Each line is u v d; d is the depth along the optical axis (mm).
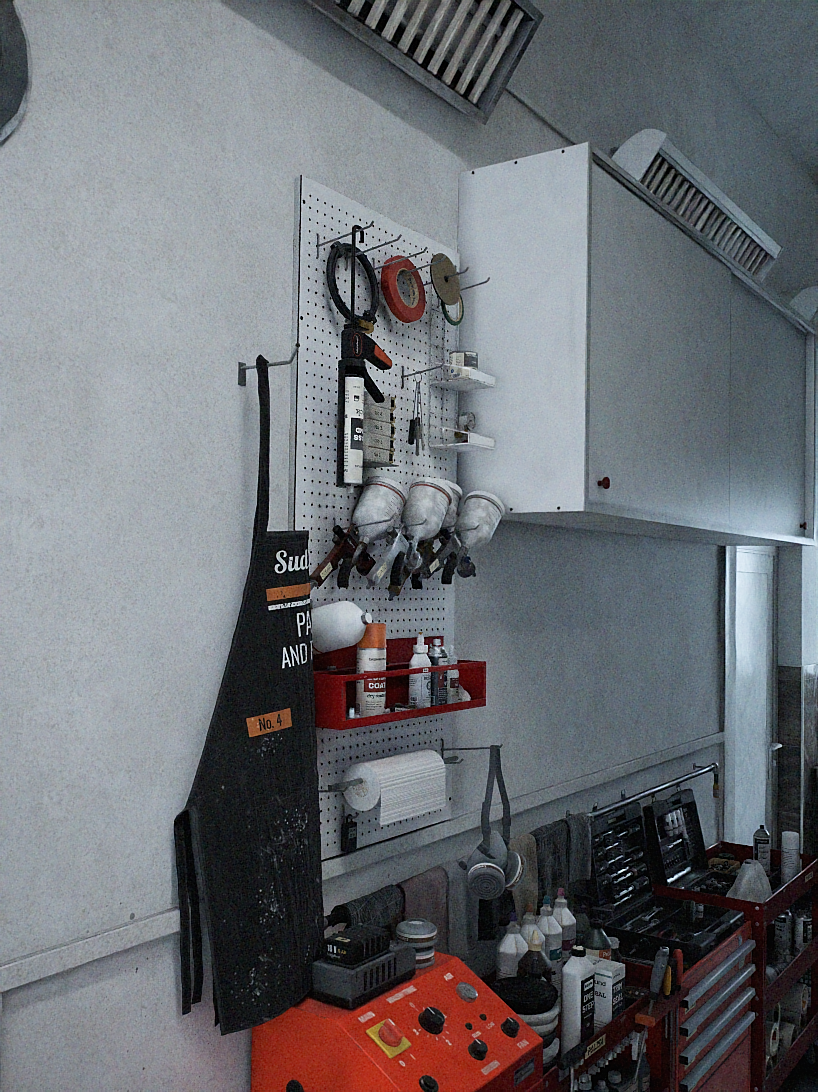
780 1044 3874
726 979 3273
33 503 1721
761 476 3854
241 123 2122
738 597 5144
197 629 2019
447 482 2534
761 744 5444
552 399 2614
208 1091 2038
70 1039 1777
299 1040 2036
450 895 2586
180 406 1985
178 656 1979
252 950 1968
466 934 2612
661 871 3746
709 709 4393
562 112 3299
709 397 3317
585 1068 2423
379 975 2107
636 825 3648
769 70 4644
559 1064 2276
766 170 5088
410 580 2566
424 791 2378
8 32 1661
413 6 2471
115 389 1860
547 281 2633
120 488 1868
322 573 2191
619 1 3662
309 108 2296
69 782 1777
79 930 1793
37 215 1730
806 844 5605
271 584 2051
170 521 1964
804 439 4346
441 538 2505
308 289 2259
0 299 1673
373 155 2487
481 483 2720
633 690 3740
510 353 2685
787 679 5610
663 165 3401
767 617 5528
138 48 1905
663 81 3996
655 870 3760
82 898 1798
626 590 3693
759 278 4398
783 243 5324
